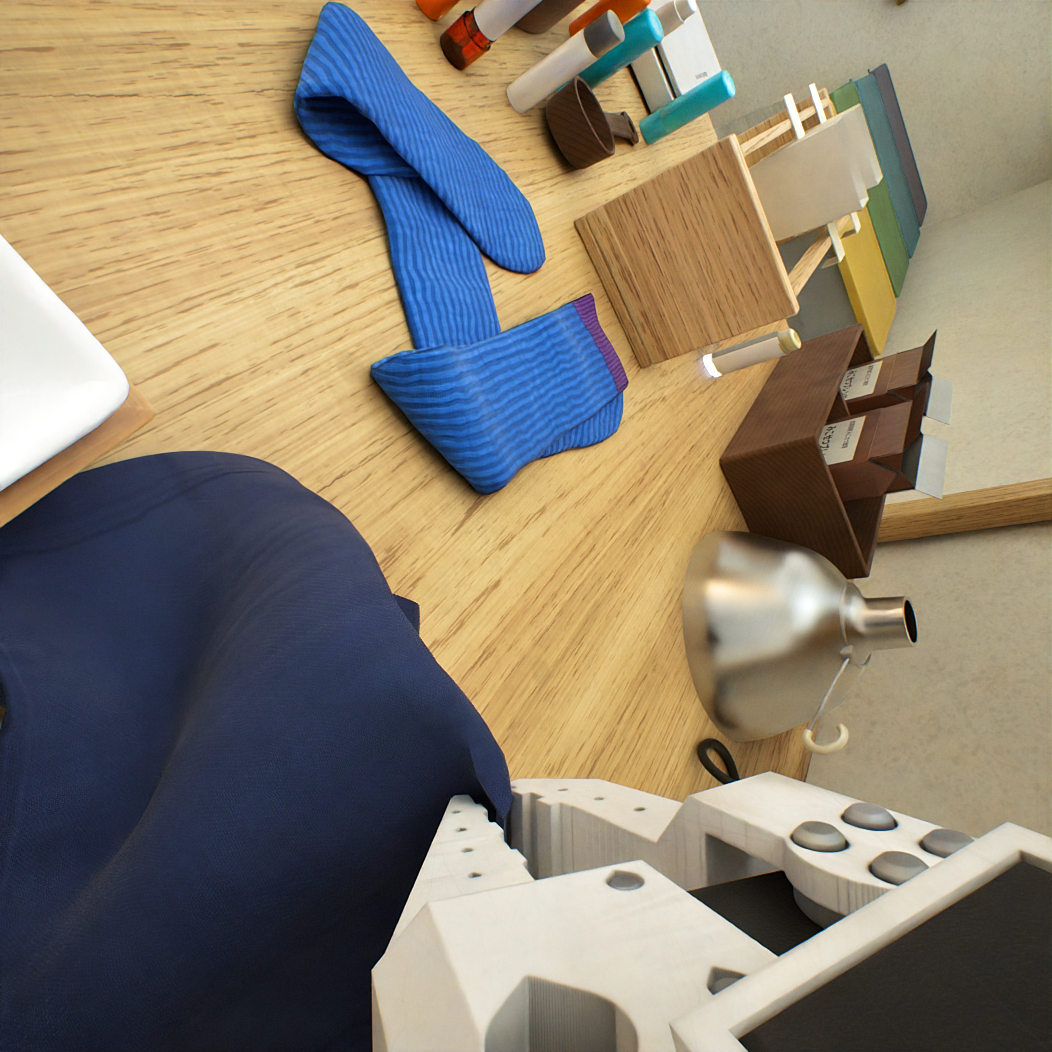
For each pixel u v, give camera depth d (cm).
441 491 29.1
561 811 12.7
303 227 26.1
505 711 29.6
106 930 12.0
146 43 22.7
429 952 6.8
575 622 34.4
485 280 33.2
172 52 23.3
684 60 52.2
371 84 27.2
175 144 22.8
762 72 191.8
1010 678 52.6
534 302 36.7
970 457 81.7
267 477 20.5
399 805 13.6
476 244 33.2
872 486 47.8
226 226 23.7
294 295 25.3
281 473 21.9
